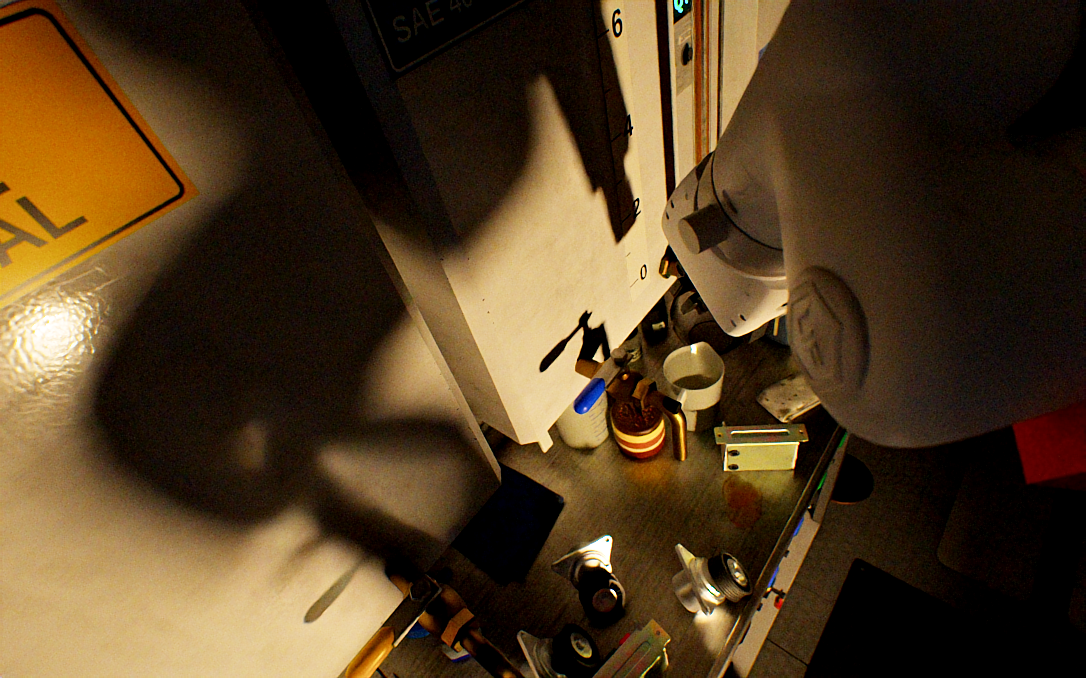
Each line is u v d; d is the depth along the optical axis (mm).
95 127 192
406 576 399
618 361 461
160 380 239
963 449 1636
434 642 703
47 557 228
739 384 958
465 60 304
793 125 162
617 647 711
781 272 269
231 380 263
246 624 320
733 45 869
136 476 244
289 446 301
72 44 181
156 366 235
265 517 305
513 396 460
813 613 1424
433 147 307
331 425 318
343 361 309
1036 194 126
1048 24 135
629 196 483
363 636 408
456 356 462
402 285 334
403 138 297
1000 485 1540
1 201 181
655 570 768
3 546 215
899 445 146
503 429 515
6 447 205
